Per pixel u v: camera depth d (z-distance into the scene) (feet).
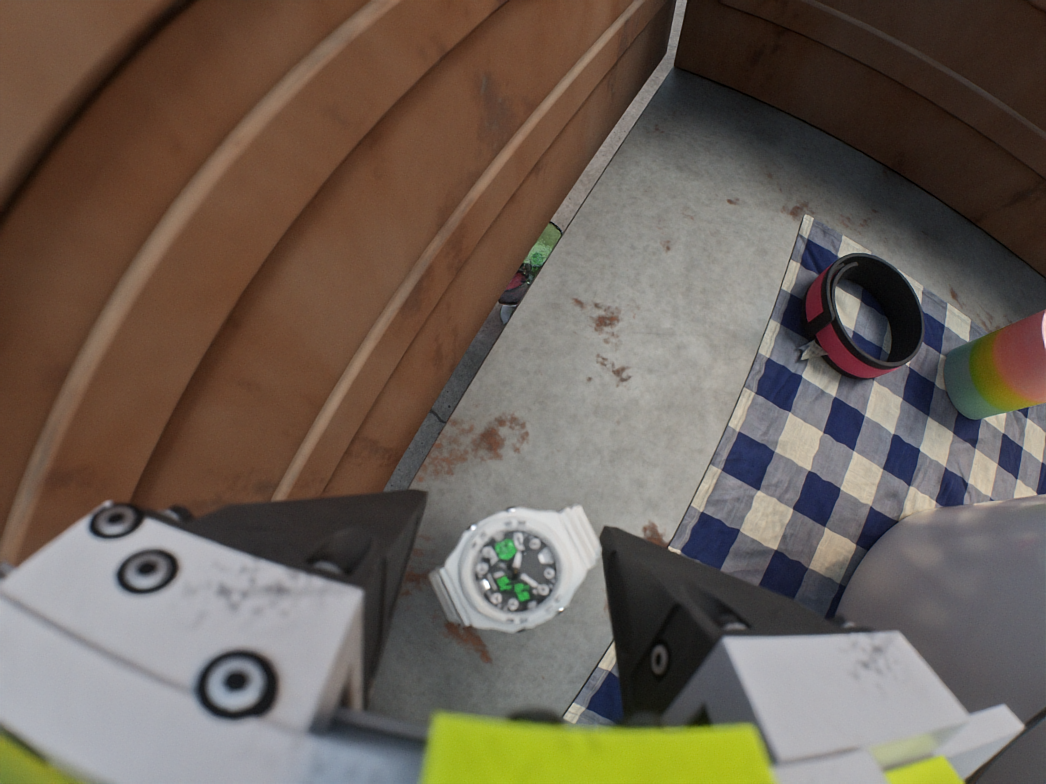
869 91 0.908
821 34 0.844
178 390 0.323
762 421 0.927
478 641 0.869
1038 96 0.581
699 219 1.078
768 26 0.926
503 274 0.984
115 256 0.231
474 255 0.798
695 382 0.971
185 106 0.223
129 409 0.280
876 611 0.654
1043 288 0.925
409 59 0.369
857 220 1.042
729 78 1.166
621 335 1.015
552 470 0.952
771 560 0.846
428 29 0.363
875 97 0.911
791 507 0.870
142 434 0.301
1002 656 0.342
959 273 0.970
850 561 0.820
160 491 0.358
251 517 0.204
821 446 0.896
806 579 0.825
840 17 0.770
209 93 0.233
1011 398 0.694
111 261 0.229
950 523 0.631
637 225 1.088
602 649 0.842
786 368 0.951
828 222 1.047
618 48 0.820
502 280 0.998
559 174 0.971
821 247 1.022
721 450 0.920
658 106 1.198
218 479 0.439
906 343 0.863
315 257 0.435
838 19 0.778
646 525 0.903
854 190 1.069
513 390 1.005
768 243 1.044
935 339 0.925
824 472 0.881
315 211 0.399
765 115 1.164
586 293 1.050
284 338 0.451
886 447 0.875
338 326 0.535
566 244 1.090
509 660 0.852
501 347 1.034
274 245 0.357
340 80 0.315
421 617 0.892
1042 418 0.824
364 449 0.771
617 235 1.084
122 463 0.289
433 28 0.367
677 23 3.817
